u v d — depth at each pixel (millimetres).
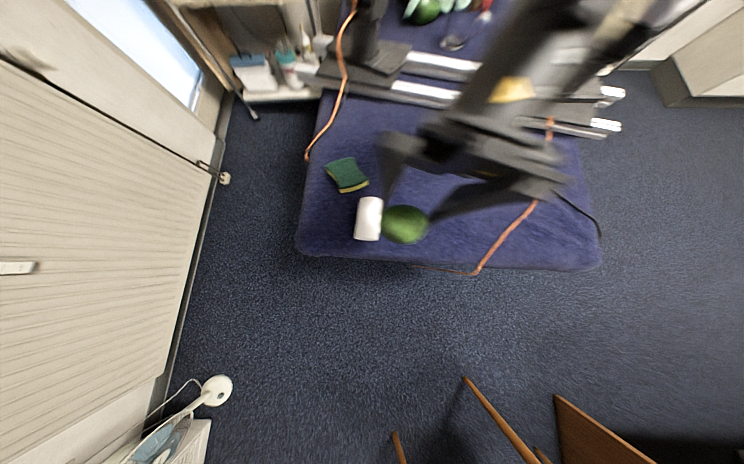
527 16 71
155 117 753
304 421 793
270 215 1013
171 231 727
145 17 770
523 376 832
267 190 1048
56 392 461
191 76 979
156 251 678
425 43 438
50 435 454
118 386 583
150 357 665
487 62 82
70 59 534
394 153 90
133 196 604
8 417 401
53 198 449
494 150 78
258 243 976
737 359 848
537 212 337
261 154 1103
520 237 326
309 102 1194
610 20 67
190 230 810
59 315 462
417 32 447
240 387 822
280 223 1002
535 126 374
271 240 980
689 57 1094
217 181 1061
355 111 389
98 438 612
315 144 381
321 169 357
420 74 409
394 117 387
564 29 72
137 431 719
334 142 371
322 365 843
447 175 355
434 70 398
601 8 64
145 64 779
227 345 862
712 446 772
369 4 299
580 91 342
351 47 352
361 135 375
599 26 68
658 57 1182
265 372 836
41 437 441
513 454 766
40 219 435
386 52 379
